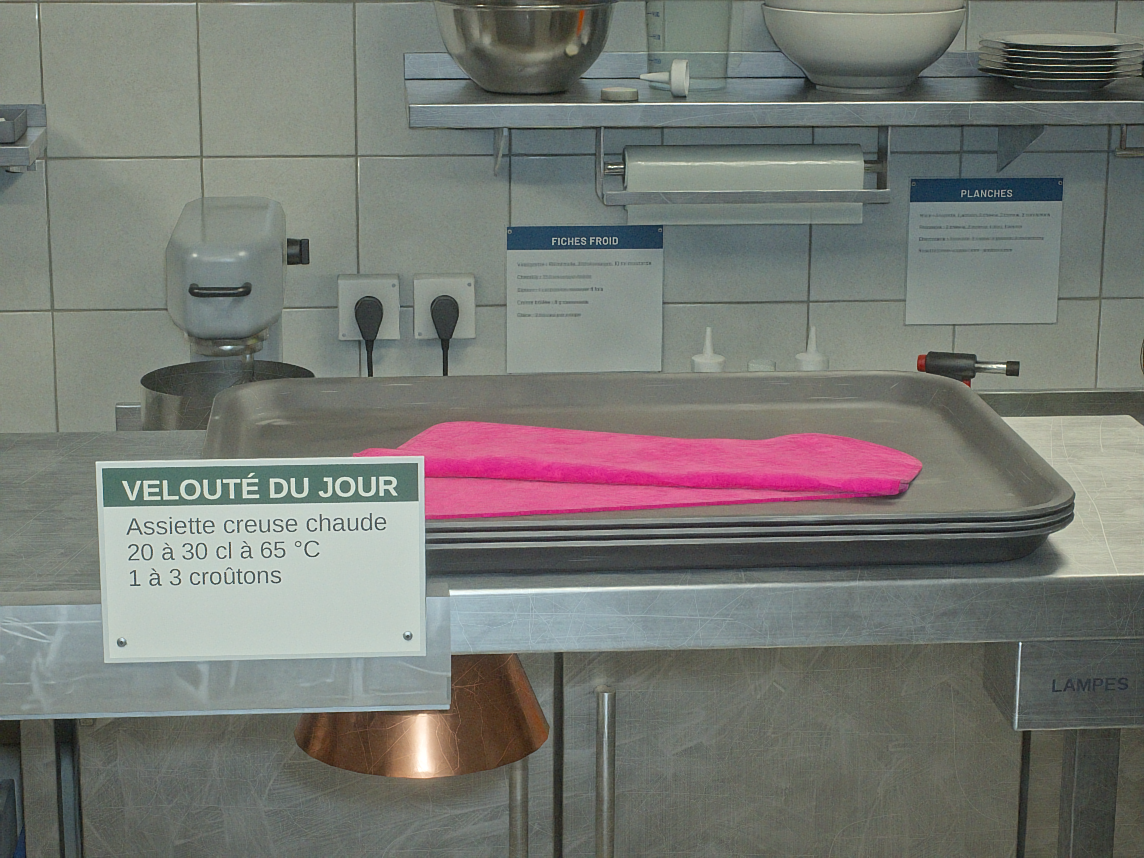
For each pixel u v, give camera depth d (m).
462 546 1.264
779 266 3.443
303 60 3.322
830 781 2.948
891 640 1.290
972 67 3.387
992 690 1.351
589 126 3.094
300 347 3.414
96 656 1.232
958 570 1.299
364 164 3.362
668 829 2.945
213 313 2.908
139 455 1.516
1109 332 3.505
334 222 3.377
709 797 2.940
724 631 1.281
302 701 1.253
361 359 3.425
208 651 1.233
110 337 3.389
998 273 3.467
